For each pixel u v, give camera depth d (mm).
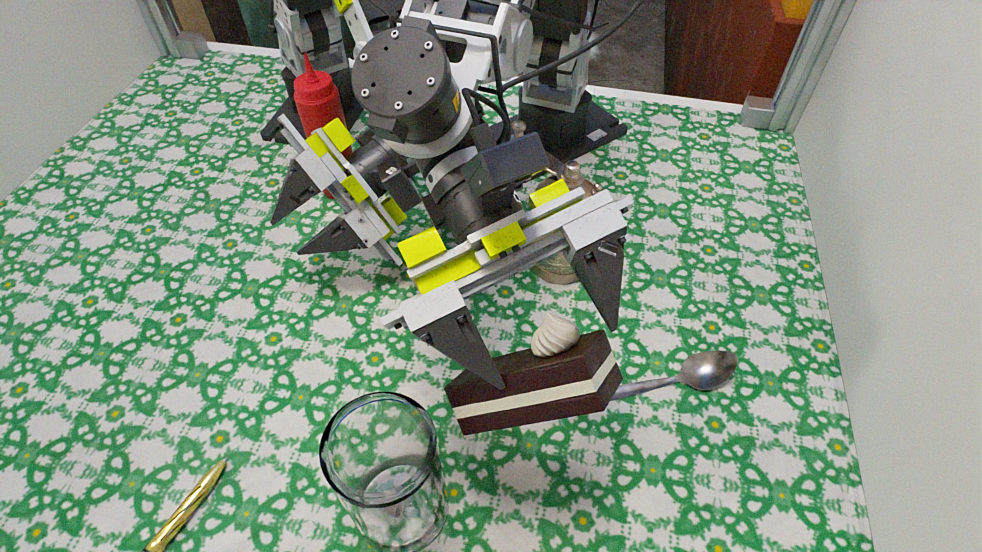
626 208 422
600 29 2744
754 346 637
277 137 862
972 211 445
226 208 778
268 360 624
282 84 975
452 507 524
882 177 595
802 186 810
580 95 803
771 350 634
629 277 701
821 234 725
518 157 345
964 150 466
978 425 401
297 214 770
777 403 592
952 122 488
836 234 682
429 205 425
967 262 442
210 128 894
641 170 831
